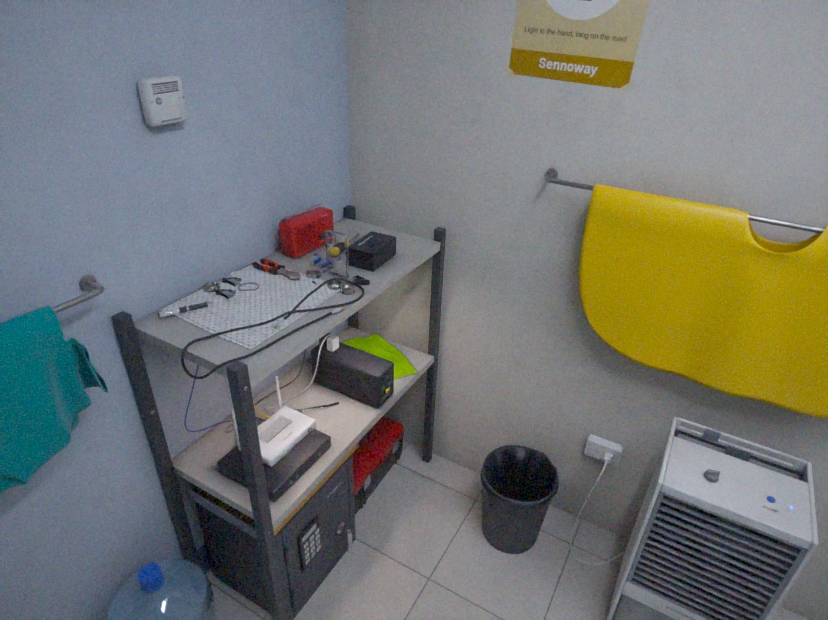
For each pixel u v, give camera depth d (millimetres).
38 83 1036
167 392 1526
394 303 2166
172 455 1609
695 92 1355
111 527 1485
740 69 1290
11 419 1085
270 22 1480
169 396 1536
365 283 1560
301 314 1407
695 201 1462
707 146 1393
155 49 1218
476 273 1911
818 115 1255
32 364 1084
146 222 1319
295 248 1679
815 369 1409
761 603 1421
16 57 993
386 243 1674
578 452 2028
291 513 1590
